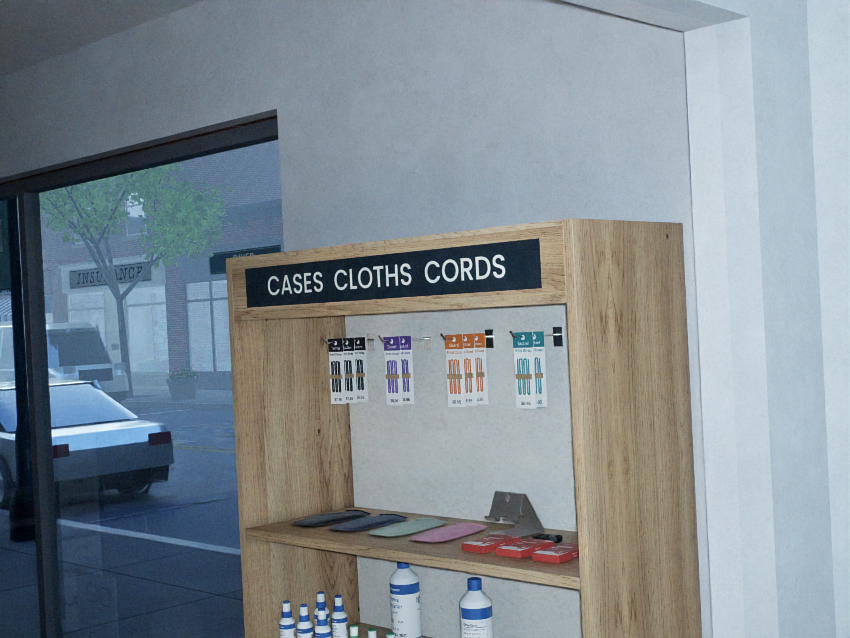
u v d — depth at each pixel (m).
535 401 2.300
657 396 2.122
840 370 2.005
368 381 2.797
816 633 1.978
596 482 1.982
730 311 1.922
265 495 2.658
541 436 2.439
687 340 2.199
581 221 1.974
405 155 2.706
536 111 2.436
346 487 2.833
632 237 2.080
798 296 1.968
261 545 2.645
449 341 2.453
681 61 2.194
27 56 3.762
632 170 2.279
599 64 2.323
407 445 2.714
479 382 2.494
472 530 2.410
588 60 2.341
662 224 2.150
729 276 1.920
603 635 1.984
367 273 2.303
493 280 2.079
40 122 3.869
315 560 2.757
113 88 3.554
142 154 3.612
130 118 3.496
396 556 2.280
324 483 2.784
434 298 2.181
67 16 3.312
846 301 1.992
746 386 1.907
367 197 2.800
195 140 3.417
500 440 2.517
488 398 2.536
